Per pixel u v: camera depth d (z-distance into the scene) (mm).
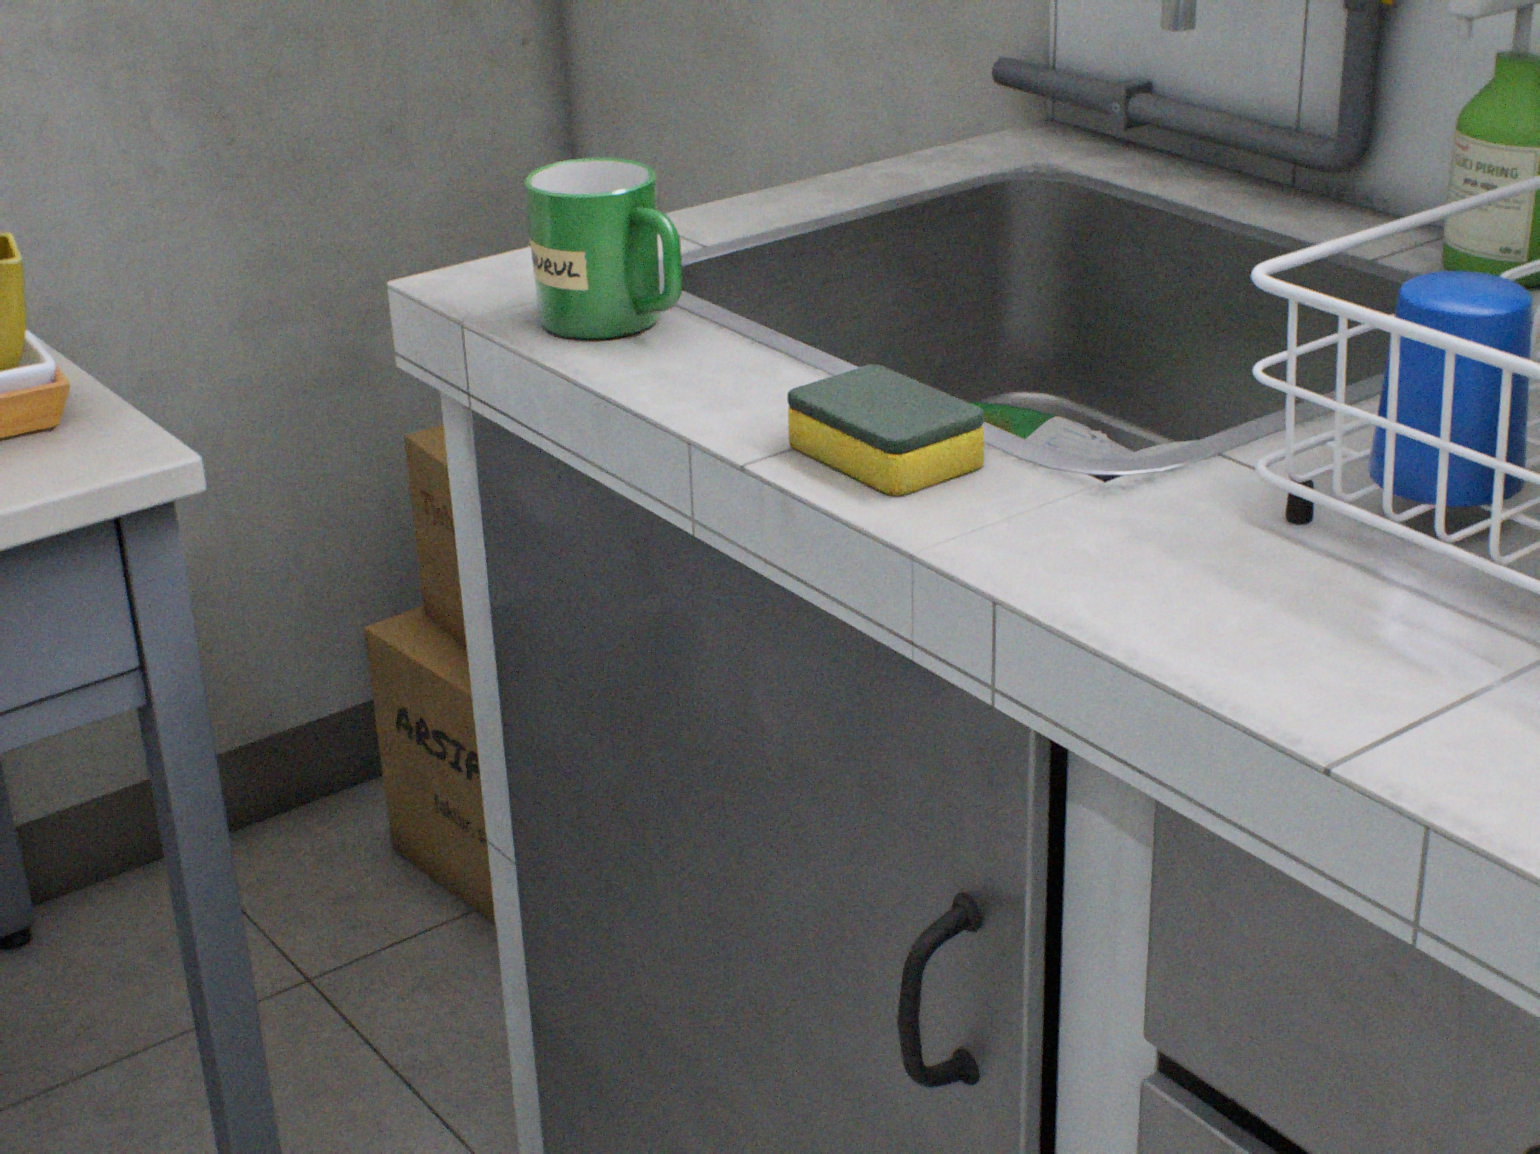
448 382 1450
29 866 2322
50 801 2311
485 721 1634
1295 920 962
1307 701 949
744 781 1314
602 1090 1612
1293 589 1043
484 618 1583
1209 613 1024
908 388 1197
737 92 2140
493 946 2253
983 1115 1209
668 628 1334
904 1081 1266
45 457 1516
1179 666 980
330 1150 1986
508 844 1665
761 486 1182
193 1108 2043
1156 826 1019
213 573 2335
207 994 1696
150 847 2402
